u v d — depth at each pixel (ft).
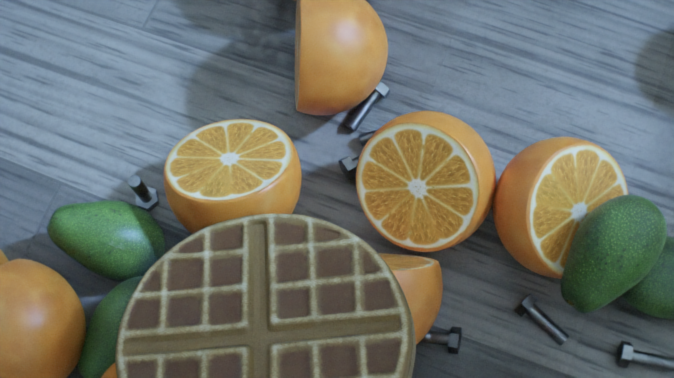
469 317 2.275
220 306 1.858
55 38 2.655
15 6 2.708
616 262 1.981
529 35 2.537
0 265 2.278
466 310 2.282
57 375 2.118
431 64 2.527
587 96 2.460
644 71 2.473
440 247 2.200
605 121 2.430
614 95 2.455
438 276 2.092
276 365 1.763
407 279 2.012
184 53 2.600
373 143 2.206
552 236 2.104
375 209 2.249
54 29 2.667
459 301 2.292
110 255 2.231
